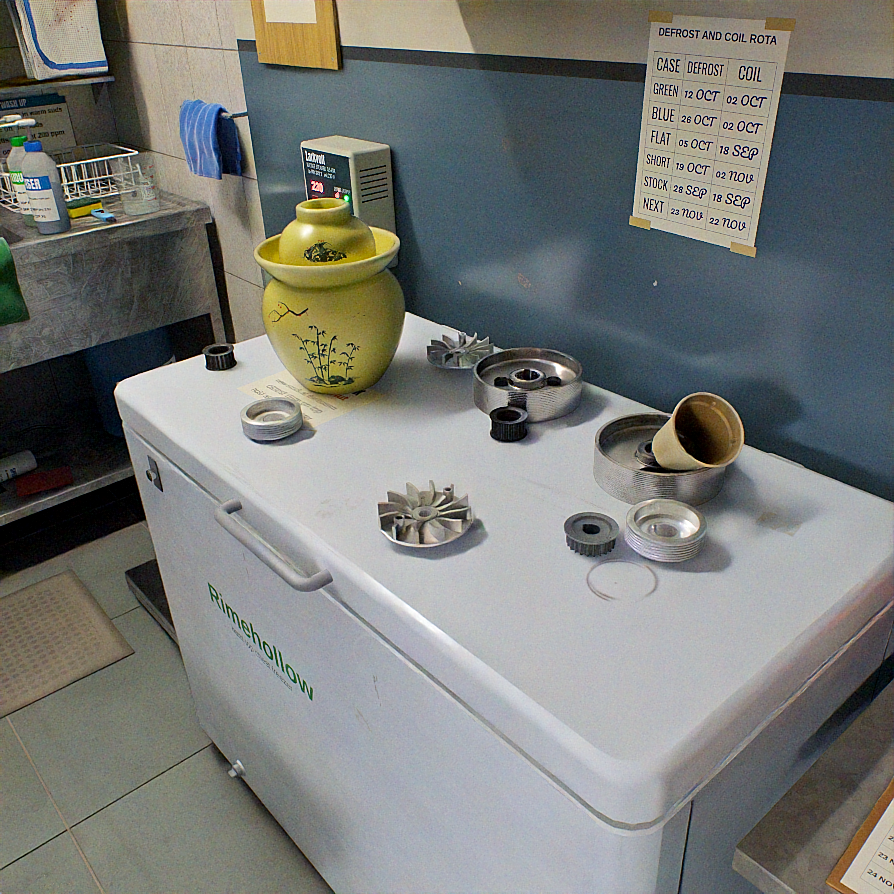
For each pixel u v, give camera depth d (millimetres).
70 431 2754
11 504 2384
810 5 1020
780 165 1117
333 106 1817
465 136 1545
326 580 1015
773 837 777
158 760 1837
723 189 1190
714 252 1238
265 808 1720
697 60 1152
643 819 743
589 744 752
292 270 1243
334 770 1263
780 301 1185
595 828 769
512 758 840
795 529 1016
